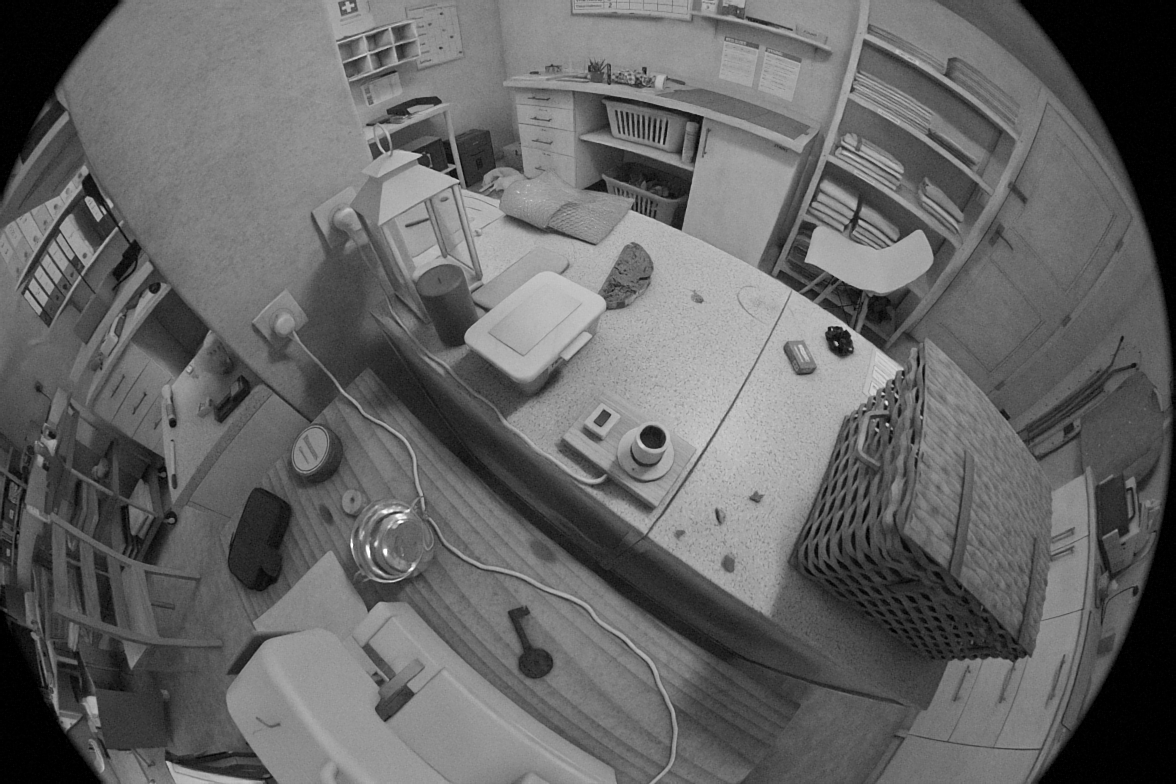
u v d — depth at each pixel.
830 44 0.758
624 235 0.650
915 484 0.189
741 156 1.264
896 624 0.240
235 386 0.478
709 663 0.370
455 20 1.423
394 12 1.095
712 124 1.224
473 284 0.572
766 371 0.481
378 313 0.569
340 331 0.604
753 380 0.474
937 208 0.850
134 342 0.780
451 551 0.464
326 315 0.557
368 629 0.328
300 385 0.581
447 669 0.319
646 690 0.358
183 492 0.396
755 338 0.513
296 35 0.185
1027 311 0.743
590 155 1.983
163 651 0.674
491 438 0.650
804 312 0.544
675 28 1.202
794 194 1.599
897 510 0.197
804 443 0.421
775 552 0.354
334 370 0.640
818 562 0.298
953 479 0.184
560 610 0.422
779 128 1.068
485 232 0.673
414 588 0.434
